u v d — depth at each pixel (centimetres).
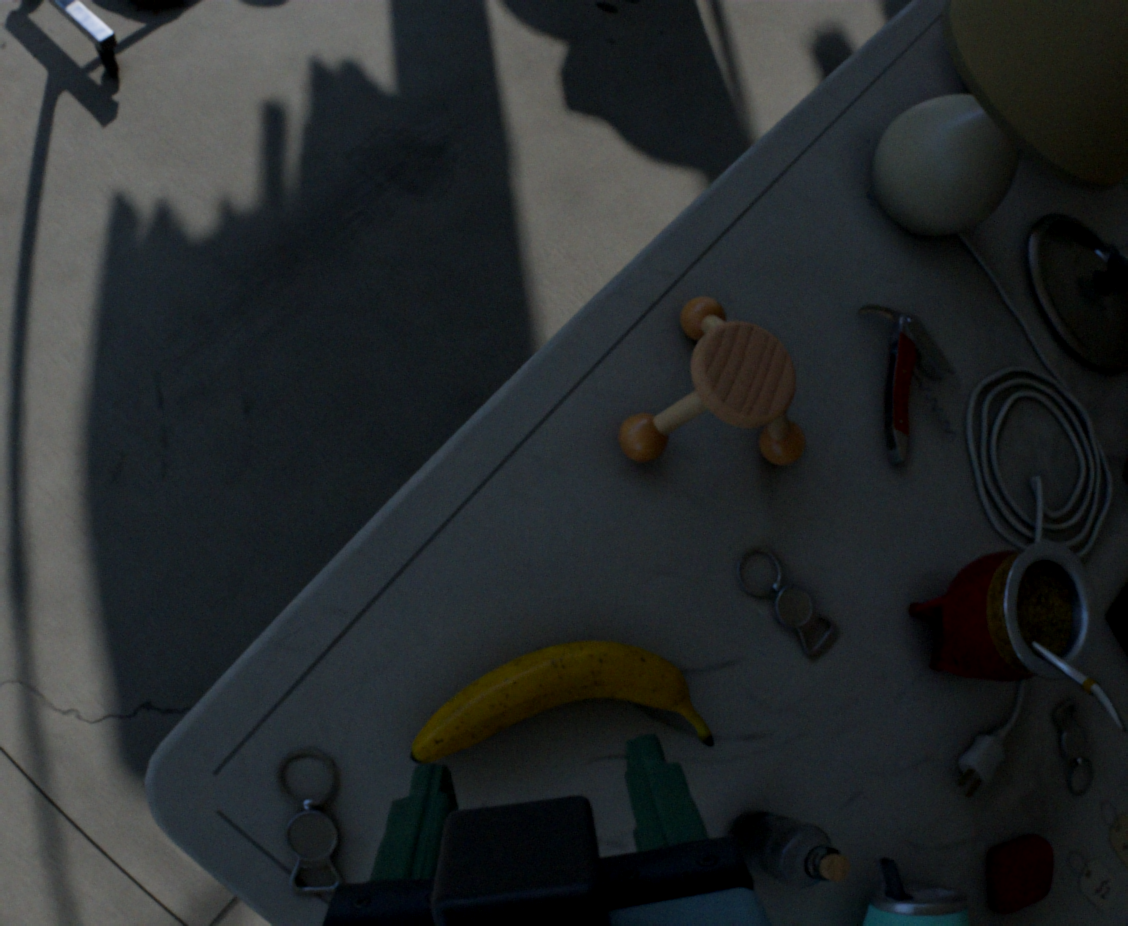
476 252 135.4
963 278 65.7
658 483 52.3
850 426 57.8
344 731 43.0
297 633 43.7
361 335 126.0
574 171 145.5
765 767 49.3
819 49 175.7
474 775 44.3
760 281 58.9
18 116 117.4
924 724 53.3
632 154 150.3
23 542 102.7
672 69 159.7
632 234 145.2
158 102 125.9
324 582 44.9
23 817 92.5
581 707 47.1
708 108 159.4
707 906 14.8
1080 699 58.2
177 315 118.1
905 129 58.9
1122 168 46.3
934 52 74.4
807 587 53.4
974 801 52.9
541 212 141.1
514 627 47.3
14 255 112.1
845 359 59.3
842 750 51.1
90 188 118.6
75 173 118.4
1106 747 57.9
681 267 57.2
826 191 63.5
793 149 63.7
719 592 51.5
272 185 128.1
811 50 174.7
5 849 90.2
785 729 50.3
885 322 61.5
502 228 138.0
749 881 15.5
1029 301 67.8
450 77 143.7
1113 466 65.9
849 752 51.2
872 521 56.3
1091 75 40.4
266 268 124.2
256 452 116.6
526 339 133.8
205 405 116.1
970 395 62.3
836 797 50.1
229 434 116.1
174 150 124.6
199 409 115.6
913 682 53.9
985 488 60.3
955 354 62.9
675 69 160.0
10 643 98.5
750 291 58.4
